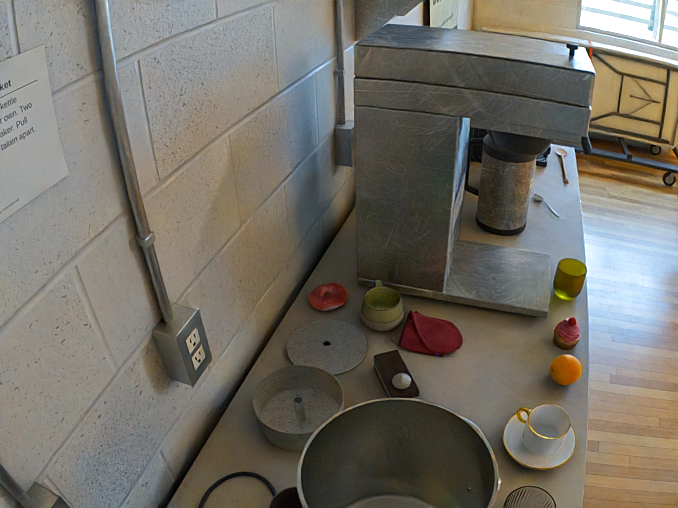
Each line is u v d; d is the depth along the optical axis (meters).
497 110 0.952
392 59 0.957
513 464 0.887
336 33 1.269
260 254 1.107
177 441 0.877
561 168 1.867
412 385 1.006
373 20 1.376
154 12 0.622
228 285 0.993
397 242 1.197
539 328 1.182
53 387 0.565
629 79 3.781
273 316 1.228
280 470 0.893
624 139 4.333
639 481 1.709
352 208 1.696
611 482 1.728
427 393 1.040
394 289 1.207
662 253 2.954
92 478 0.645
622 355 2.280
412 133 1.035
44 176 0.507
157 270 0.730
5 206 0.458
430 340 1.144
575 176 1.816
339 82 1.344
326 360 1.109
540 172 1.835
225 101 0.858
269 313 1.203
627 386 2.121
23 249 0.496
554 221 1.562
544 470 0.870
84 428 0.628
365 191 1.146
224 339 1.009
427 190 1.099
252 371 1.094
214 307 0.953
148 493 0.793
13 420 0.495
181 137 0.759
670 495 1.627
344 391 1.049
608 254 2.954
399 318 1.181
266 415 0.995
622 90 3.847
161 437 0.825
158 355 0.795
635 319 2.479
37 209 0.508
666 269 2.818
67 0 0.467
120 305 0.686
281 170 1.133
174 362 0.797
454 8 2.868
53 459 0.564
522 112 0.938
